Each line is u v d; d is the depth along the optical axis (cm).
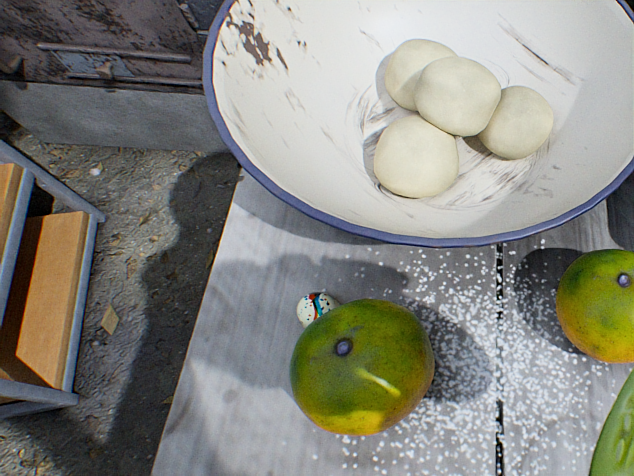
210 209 121.9
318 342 24.7
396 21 38.8
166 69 101.6
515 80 40.7
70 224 108.6
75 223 108.9
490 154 37.6
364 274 33.1
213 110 25.7
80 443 95.5
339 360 24.3
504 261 35.1
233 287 31.4
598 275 29.0
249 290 31.5
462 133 33.1
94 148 124.8
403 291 32.9
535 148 36.2
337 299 32.0
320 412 24.2
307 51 34.6
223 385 28.7
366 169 34.8
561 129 37.9
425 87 32.1
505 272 34.8
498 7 39.8
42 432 95.4
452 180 33.9
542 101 35.8
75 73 100.7
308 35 34.5
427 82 32.0
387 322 25.9
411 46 35.7
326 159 32.6
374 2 37.5
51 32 92.4
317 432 28.3
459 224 32.0
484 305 33.3
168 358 104.8
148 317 108.1
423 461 28.4
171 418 27.5
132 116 115.5
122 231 116.0
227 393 28.5
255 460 27.2
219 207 122.5
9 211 90.5
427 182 32.4
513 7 39.5
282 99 32.0
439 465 28.4
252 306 31.0
